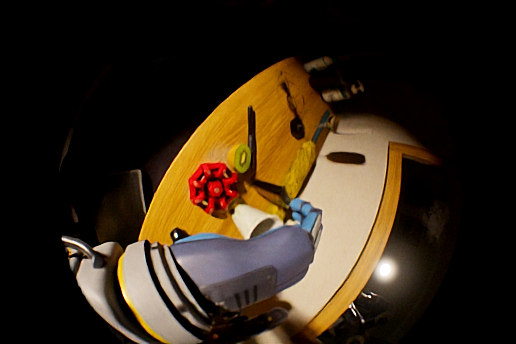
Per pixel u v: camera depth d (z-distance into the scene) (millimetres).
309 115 367
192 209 247
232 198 281
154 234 205
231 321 130
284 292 278
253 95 251
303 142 377
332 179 364
